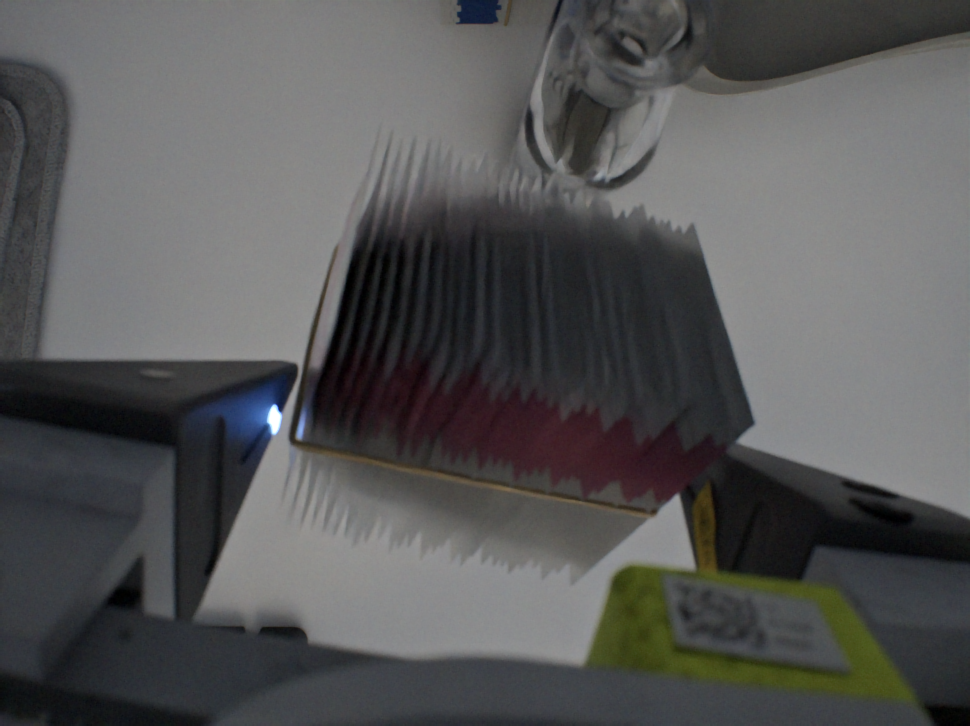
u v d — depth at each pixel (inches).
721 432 4.17
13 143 10.23
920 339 11.44
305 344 11.04
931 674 2.68
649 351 4.24
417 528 5.21
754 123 10.92
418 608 11.62
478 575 11.59
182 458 2.98
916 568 3.04
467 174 4.90
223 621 11.51
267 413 4.56
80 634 2.19
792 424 11.51
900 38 10.72
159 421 2.85
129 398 2.90
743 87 9.15
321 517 11.37
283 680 2.21
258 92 10.56
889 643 2.61
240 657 2.27
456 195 4.59
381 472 4.63
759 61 10.69
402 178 4.90
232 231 10.79
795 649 2.00
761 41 10.65
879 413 11.56
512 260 4.45
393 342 3.64
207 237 10.78
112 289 10.81
